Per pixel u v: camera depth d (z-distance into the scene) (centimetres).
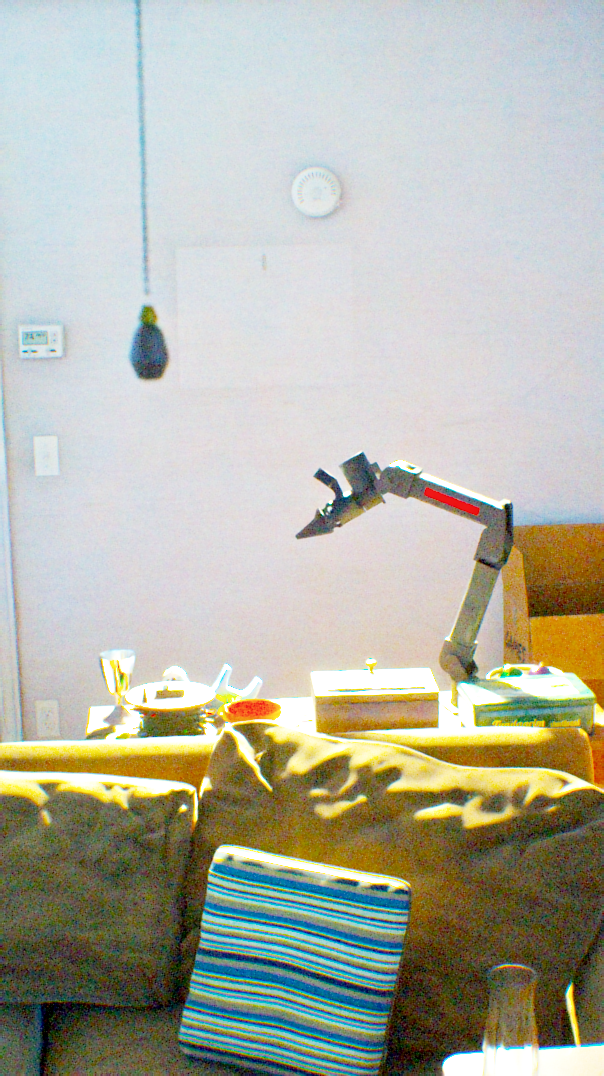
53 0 451.3
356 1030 261.3
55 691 494.2
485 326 482.1
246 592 492.9
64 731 497.1
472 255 477.3
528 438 490.5
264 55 459.8
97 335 472.7
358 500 354.8
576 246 479.4
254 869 274.1
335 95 464.0
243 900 272.5
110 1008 295.2
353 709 332.7
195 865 295.1
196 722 340.0
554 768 319.2
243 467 484.7
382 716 333.4
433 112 467.5
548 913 272.4
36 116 457.8
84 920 286.3
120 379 476.0
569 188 475.6
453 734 322.0
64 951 284.9
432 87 465.9
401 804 287.8
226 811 296.0
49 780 298.6
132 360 66.2
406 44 462.6
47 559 485.4
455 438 488.5
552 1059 235.2
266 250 471.8
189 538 487.8
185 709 336.6
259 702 349.9
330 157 467.7
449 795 286.6
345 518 354.7
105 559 486.9
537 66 467.1
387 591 496.7
